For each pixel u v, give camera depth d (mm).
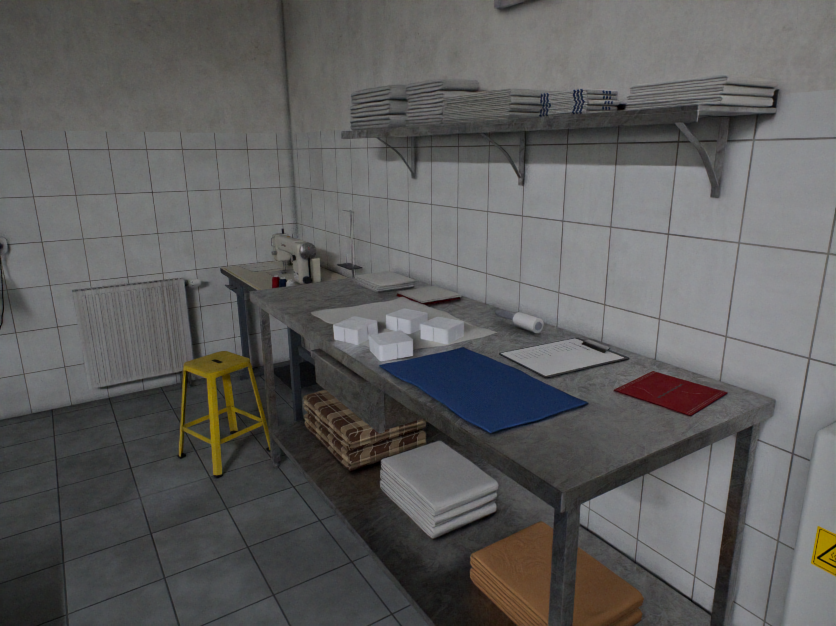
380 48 2785
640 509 1873
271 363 2690
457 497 1999
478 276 2405
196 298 3809
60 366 3472
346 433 2378
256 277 3468
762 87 1281
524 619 1594
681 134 1565
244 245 3903
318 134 3532
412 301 2384
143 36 3338
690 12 1498
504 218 2215
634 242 1740
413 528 2044
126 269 3548
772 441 1484
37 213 3248
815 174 1314
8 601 2015
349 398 1844
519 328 2032
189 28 3454
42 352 3406
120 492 2639
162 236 3617
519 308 2219
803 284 1368
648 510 1847
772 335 1444
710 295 1563
